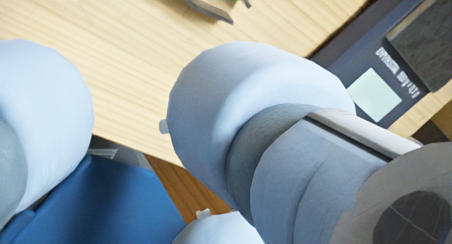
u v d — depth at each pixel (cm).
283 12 31.5
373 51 33.7
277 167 10.0
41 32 25.9
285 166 9.9
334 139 9.8
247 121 11.5
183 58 30.4
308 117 10.5
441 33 34.8
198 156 12.1
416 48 34.6
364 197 8.6
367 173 8.9
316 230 9.0
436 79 37.5
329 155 9.5
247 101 11.5
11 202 10.9
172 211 98.5
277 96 11.6
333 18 33.5
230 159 11.3
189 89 12.6
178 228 102.1
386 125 39.0
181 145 12.8
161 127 13.5
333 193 9.0
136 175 89.2
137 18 27.7
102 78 28.9
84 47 27.4
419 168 8.3
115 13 27.0
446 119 93.7
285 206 9.7
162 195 94.8
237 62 12.2
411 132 44.8
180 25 29.0
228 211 67.6
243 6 30.1
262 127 11.1
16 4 24.6
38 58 12.3
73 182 84.3
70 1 25.6
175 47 29.7
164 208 97.0
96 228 92.6
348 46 33.3
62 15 25.9
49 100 11.8
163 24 28.6
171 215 99.0
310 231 9.1
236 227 14.8
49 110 11.7
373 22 33.1
